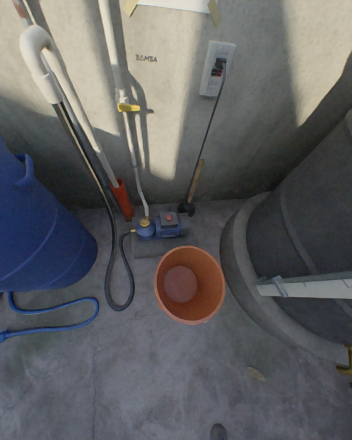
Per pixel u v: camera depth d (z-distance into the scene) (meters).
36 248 0.408
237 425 0.547
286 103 0.530
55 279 0.567
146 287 0.771
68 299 0.711
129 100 0.459
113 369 0.600
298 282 0.385
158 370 0.611
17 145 0.528
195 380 0.605
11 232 0.327
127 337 0.658
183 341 0.669
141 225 0.687
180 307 0.651
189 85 0.445
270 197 0.642
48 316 0.669
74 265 0.624
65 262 0.558
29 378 0.560
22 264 0.390
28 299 0.694
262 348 0.680
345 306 0.351
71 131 0.302
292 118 0.588
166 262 0.651
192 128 0.574
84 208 0.965
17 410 0.513
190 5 0.305
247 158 0.763
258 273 0.643
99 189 0.470
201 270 0.728
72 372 0.583
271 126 0.610
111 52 0.334
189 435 0.525
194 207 0.999
